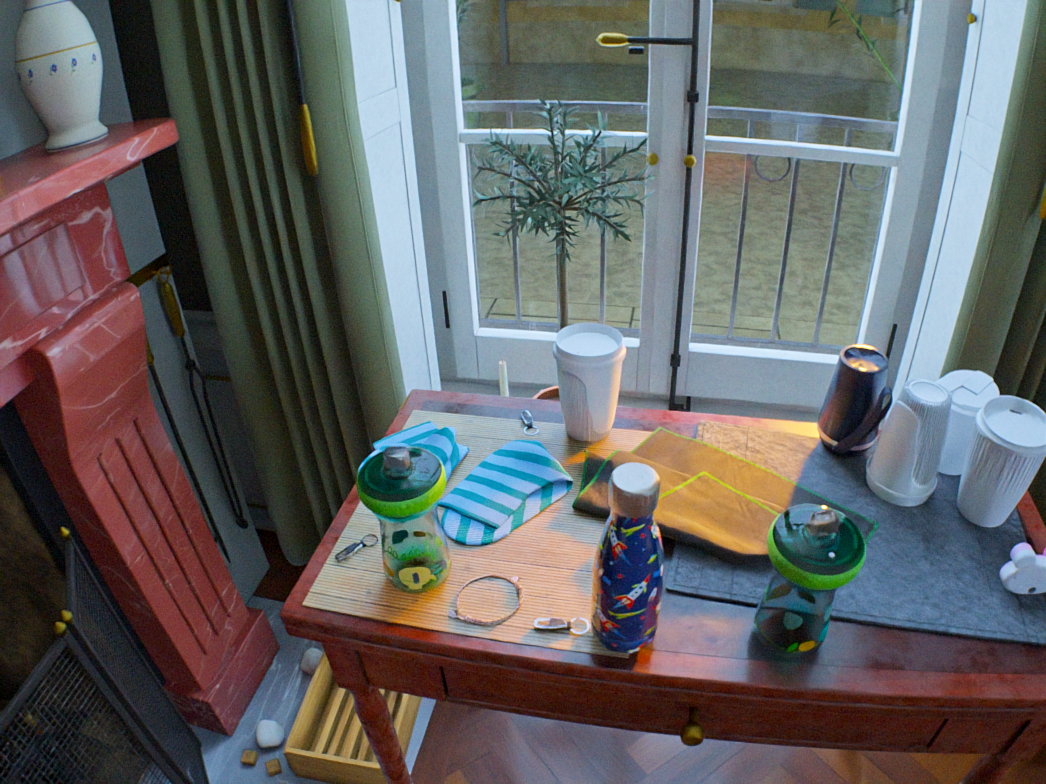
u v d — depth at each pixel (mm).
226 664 1323
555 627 657
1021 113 849
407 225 1431
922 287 1329
